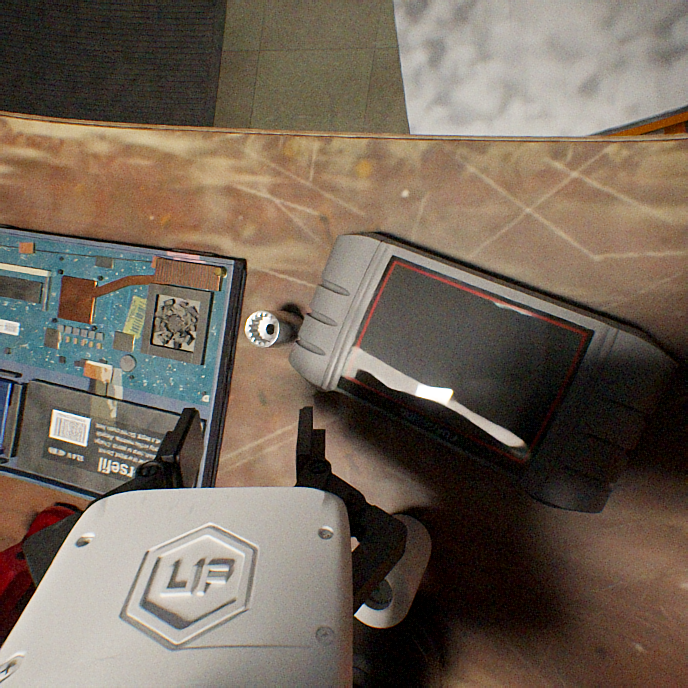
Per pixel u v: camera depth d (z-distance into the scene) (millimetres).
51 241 468
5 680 140
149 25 1362
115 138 461
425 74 538
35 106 1489
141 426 427
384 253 339
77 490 451
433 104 535
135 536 172
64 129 480
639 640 325
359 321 346
